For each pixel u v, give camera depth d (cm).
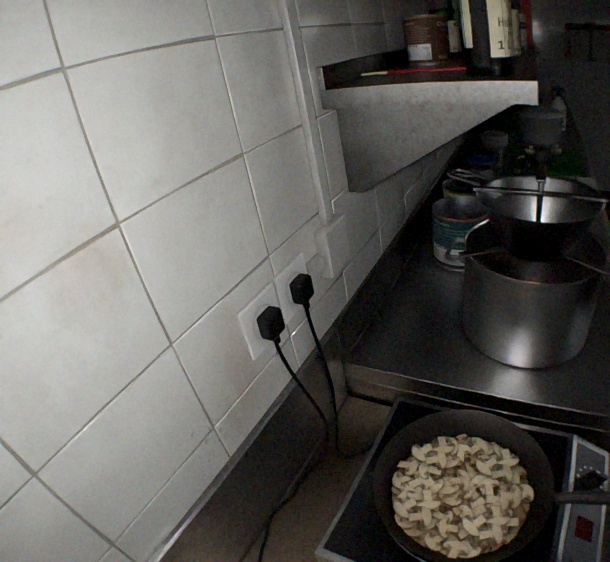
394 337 86.5
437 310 91.3
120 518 39.3
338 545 50.6
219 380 52.3
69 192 31.5
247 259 54.2
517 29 67.7
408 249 112.2
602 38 249.9
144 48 35.2
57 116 29.2
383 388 81.4
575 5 252.4
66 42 28.1
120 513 39.3
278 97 54.8
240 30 45.8
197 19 39.7
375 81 63.9
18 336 29.0
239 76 47.3
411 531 49.3
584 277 74.8
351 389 86.8
